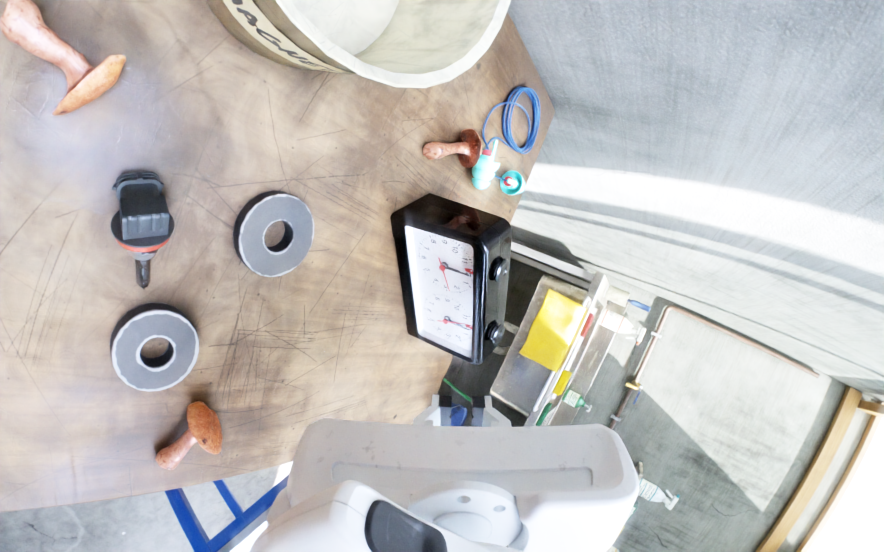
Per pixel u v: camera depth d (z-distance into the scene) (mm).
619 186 642
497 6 171
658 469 1568
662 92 317
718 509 1350
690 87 283
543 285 1524
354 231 273
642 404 1675
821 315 608
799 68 171
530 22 310
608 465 169
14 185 85
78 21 80
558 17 284
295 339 265
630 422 1692
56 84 85
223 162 171
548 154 661
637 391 1700
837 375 1036
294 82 183
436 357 470
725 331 1473
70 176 107
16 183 85
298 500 150
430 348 447
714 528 1335
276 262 214
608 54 305
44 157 93
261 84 168
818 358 991
